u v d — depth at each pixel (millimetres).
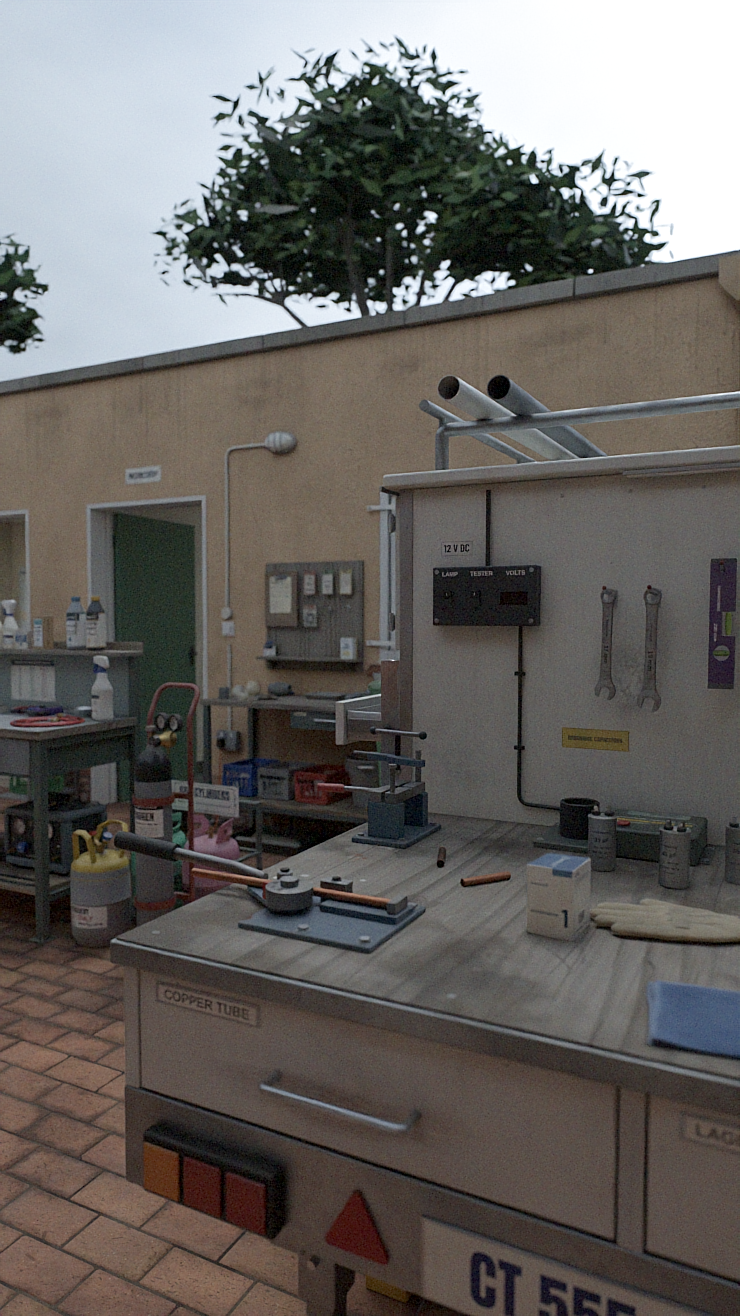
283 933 1131
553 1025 886
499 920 1193
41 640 4128
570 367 4351
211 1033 1072
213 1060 1073
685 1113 814
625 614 1649
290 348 5095
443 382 1727
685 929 1116
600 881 1369
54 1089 2416
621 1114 843
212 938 1125
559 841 1567
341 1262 997
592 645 1680
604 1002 939
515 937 1130
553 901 1125
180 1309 1650
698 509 1581
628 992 964
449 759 1829
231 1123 1062
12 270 12313
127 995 1134
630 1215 844
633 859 1494
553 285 4326
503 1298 902
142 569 6316
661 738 1629
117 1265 1761
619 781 1668
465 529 1789
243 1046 1050
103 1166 2079
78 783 6023
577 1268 869
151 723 3463
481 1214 914
